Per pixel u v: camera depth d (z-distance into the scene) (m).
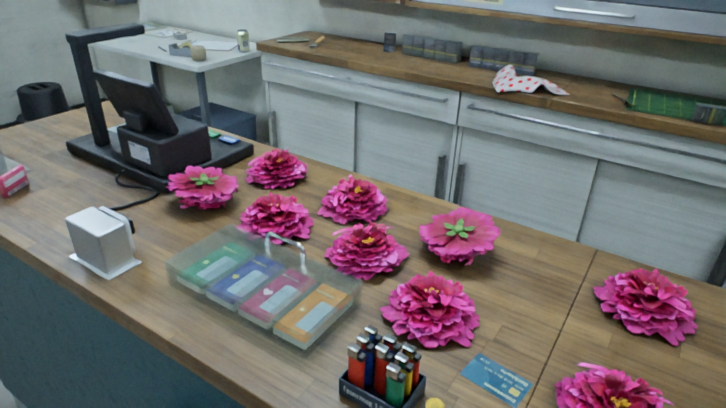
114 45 2.889
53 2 3.710
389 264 0.914
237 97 3.353
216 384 0.724
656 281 0.838
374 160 2.483
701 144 1.652
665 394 0.693
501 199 2.162
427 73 2.096
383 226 1.050
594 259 0.967
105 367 1.033
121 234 0.878
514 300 0.856
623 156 1.799
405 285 0.828
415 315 0.773
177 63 2.609
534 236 1.032
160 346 0.778
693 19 1.655
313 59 2.362
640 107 1.772
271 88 2.639
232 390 0.704
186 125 1.180
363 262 0.899
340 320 0.803
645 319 0.787
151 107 1.081
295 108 2.603
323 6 2.701
